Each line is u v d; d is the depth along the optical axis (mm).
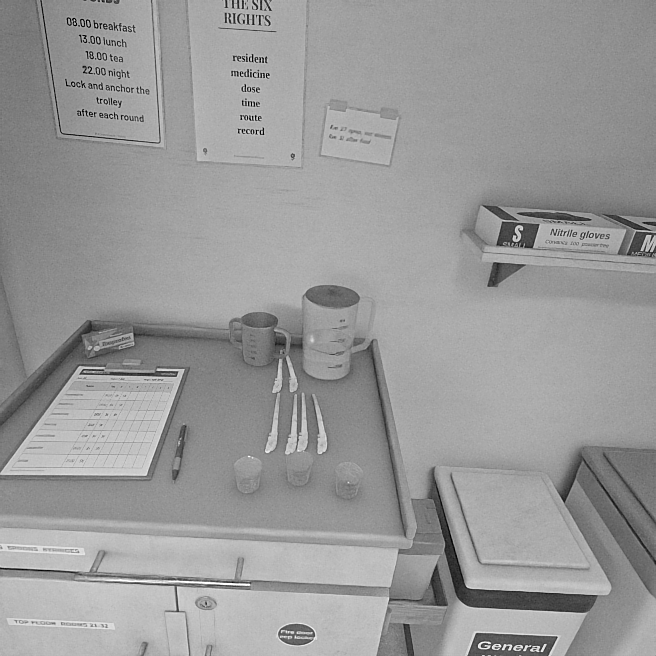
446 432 1266
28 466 705
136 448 756
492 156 945
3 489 669
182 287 1075
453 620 1049
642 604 976
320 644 778
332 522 661
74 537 660
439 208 992
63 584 709
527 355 1156
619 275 1060
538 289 1076
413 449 1293
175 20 841
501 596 986
